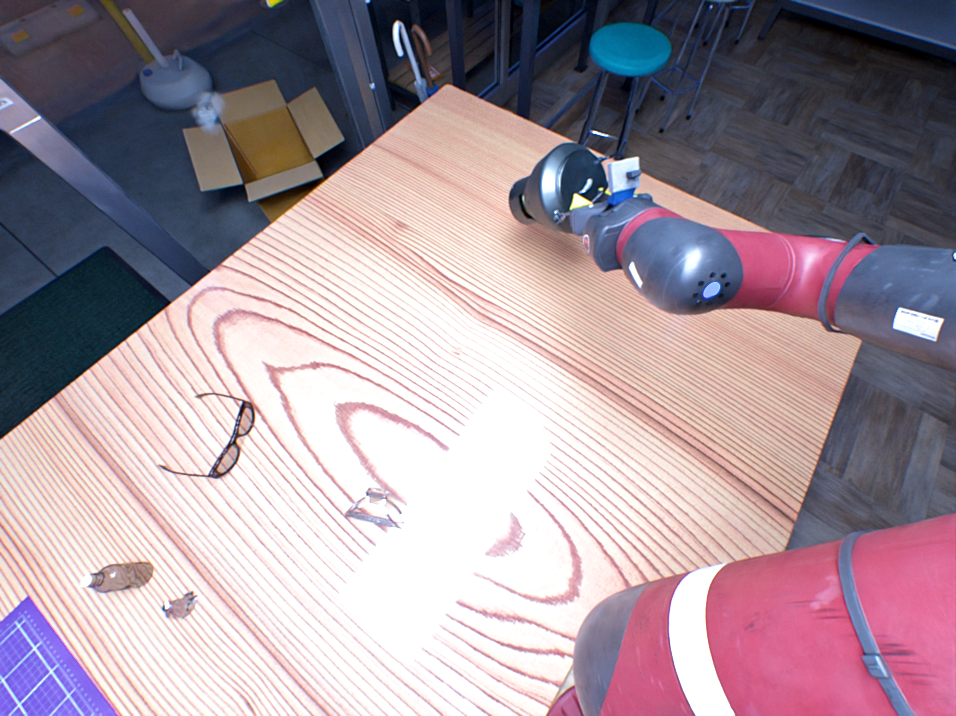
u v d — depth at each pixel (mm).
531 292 888
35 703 580
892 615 154
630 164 486
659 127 2202
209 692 587
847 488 1382
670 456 732
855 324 349
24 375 1571
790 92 2332
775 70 2425
